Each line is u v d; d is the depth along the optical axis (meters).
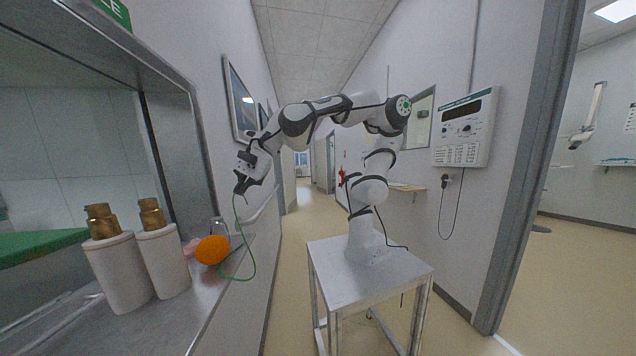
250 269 0.784
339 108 0.425
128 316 0.225
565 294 1.043
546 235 1.846
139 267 0.245
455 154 0.917
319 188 5.561
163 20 0.330
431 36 1.050
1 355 0.154
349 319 1.006
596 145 1.909
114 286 0.218
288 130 0.396
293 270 1.513
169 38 0.346
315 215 3.092
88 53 0.240
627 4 1.255
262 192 1.219
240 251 0.406
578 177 2.071
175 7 0.369
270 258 1.237
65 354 0.170
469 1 0.806
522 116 0.655
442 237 1.092
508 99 0.695
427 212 1.210
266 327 0.956
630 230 1.692
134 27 0.262
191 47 0.429
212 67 0.548
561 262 1.364
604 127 1.839
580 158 2.044
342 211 3.265
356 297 0.440
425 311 0.571
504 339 0.819
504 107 0.712
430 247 1.202
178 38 0.377
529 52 0.614
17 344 0.167
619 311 0.872
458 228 0.974
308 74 2.398
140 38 0.273
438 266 1.138
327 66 2.216
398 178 1.530
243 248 0.420
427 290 0.543
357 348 0.839
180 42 0.384
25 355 0.164
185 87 0.389
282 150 2.937
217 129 0.557
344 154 3.109
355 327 0.953
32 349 0.162
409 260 0.591
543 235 1.853
